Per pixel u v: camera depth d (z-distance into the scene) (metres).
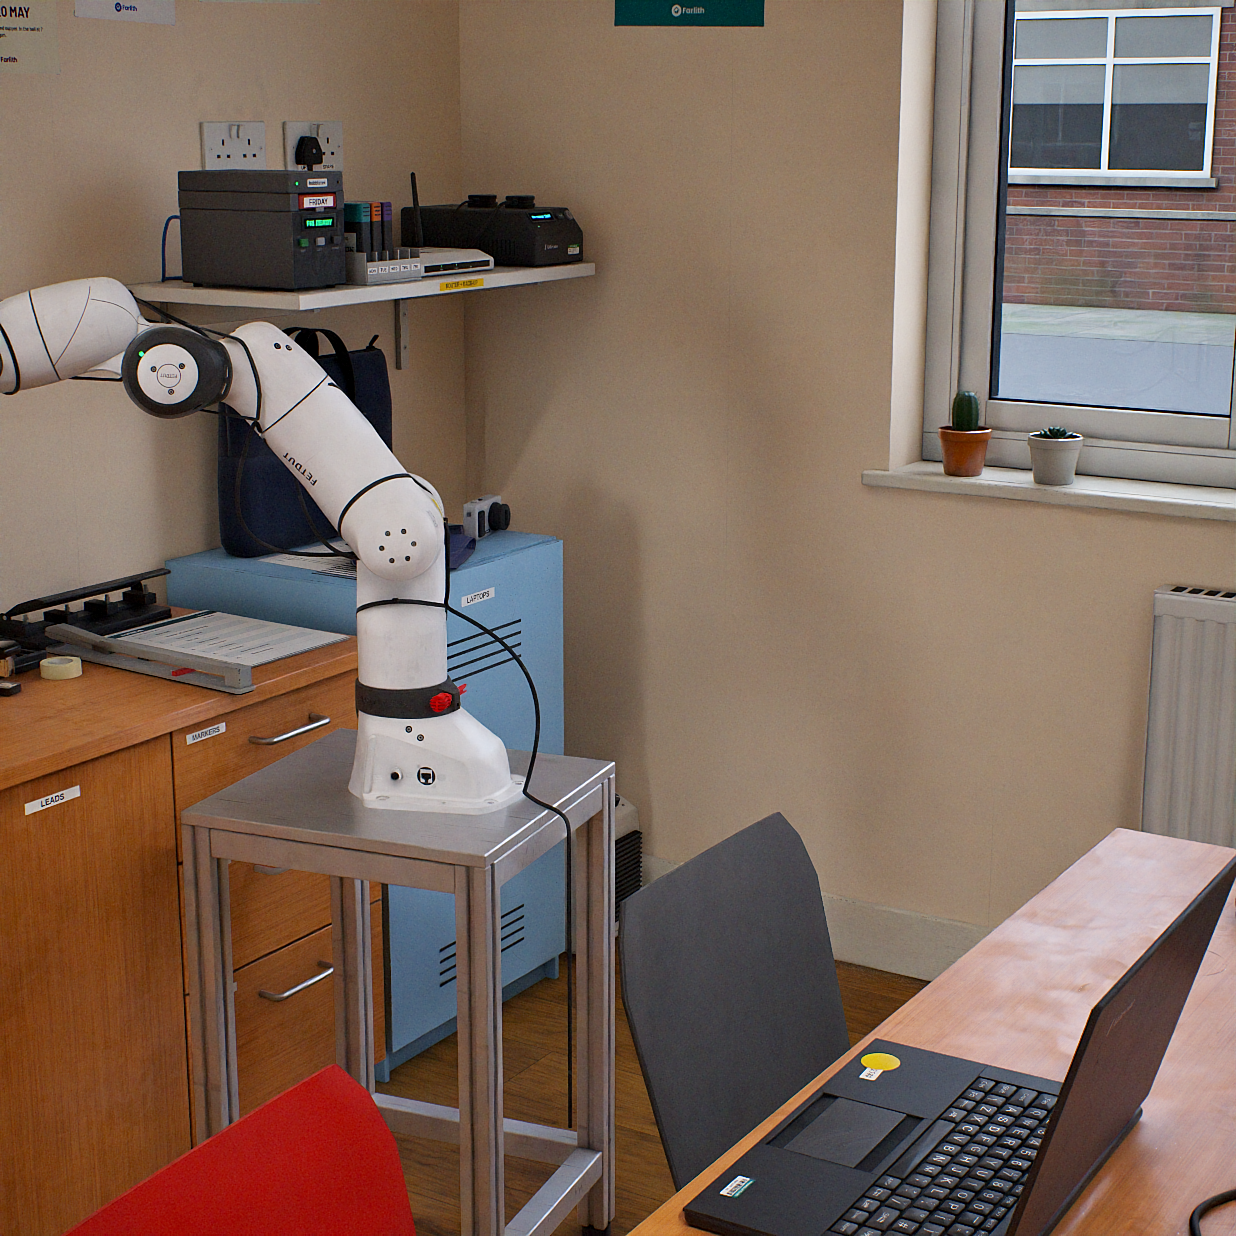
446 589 2.603
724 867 2.092
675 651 3.934
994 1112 1.658
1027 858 3.636
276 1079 3.066
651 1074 1.925
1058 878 2.197
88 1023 2.724
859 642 3.726
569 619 4.048
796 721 3.826
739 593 3.836
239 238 3.151
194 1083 2.661
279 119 3.532
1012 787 3.625
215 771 2.870
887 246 3.549
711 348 3.766
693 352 3.788
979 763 3.649
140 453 3.355
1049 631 3.532
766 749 3.872
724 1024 2.048
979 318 3.643
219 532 3.534
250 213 3.131
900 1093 1.687
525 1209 2.713
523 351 3.982
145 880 2.781
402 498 2.492
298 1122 1.568
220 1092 2.649
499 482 4.071
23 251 3.101
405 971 3.357
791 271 3.653
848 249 3.588
